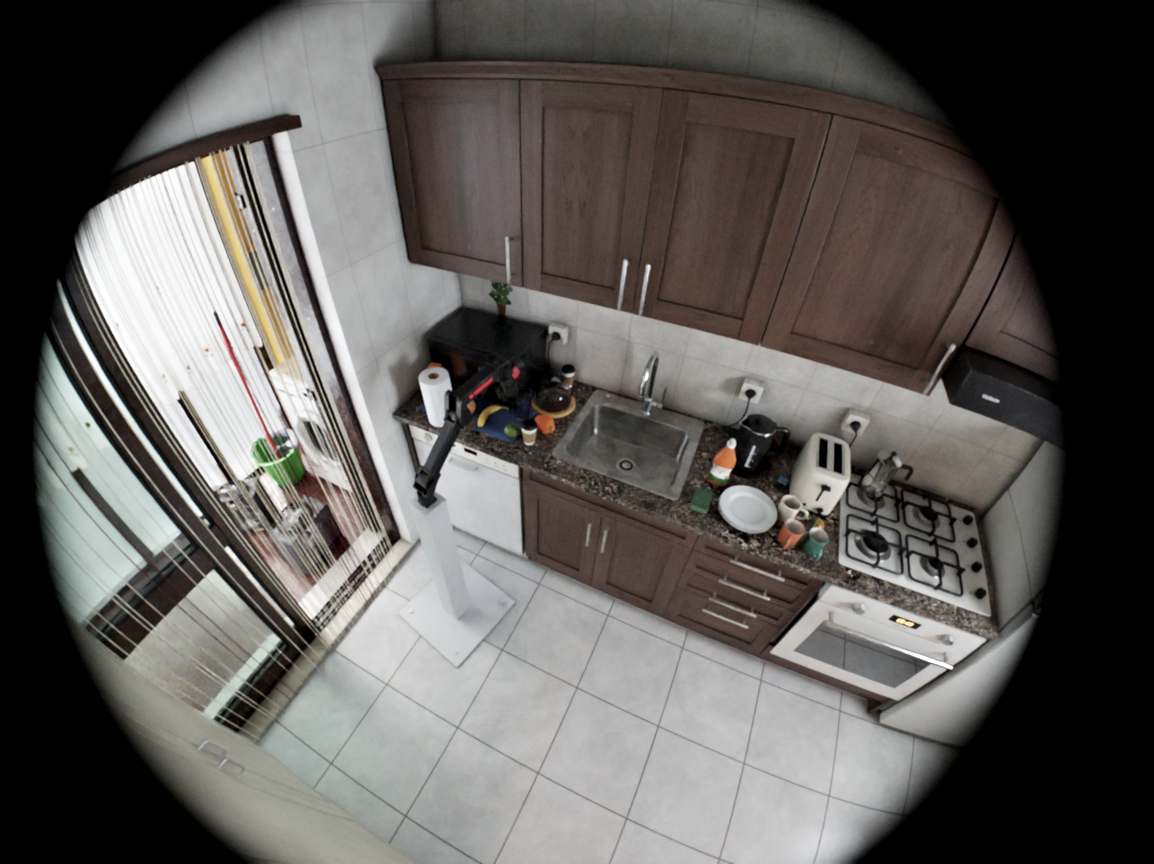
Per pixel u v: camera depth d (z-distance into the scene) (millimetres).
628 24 1236
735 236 1224
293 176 1253
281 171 1261
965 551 1507
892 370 1233
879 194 996
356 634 2190
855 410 1678
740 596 1791
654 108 1102
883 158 944
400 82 1336
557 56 1381
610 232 1380
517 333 2042
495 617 2269
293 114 1152
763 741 1856
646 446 2121
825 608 1552
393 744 1835
